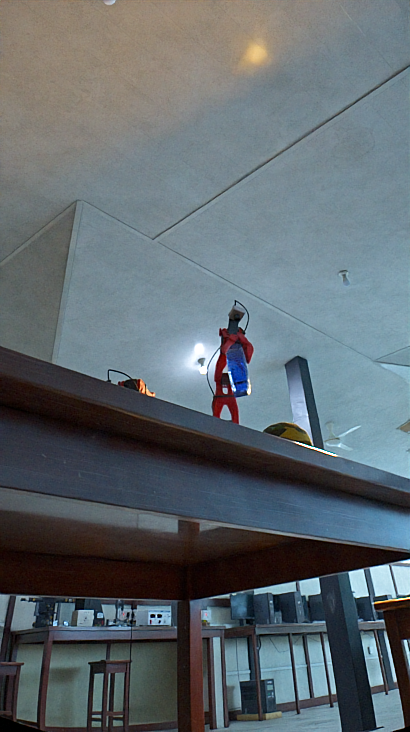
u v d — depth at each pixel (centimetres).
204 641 538.9
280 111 317.5
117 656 494.8
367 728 326.0
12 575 126.1
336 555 135.4
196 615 154.0
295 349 534.5
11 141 320.4
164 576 156.2
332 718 462.3
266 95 308.1
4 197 355.5
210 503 78.6
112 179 349.7
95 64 285.4
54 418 67.2
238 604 616.2
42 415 66.3
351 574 827.7
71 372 64.3
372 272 452.8
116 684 478.1
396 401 660.5
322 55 290.8
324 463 93.9
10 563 127.3
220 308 467.0
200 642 149.9
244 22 273.2
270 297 470.8
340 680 354.7
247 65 292.4
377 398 643.0
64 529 114.7
